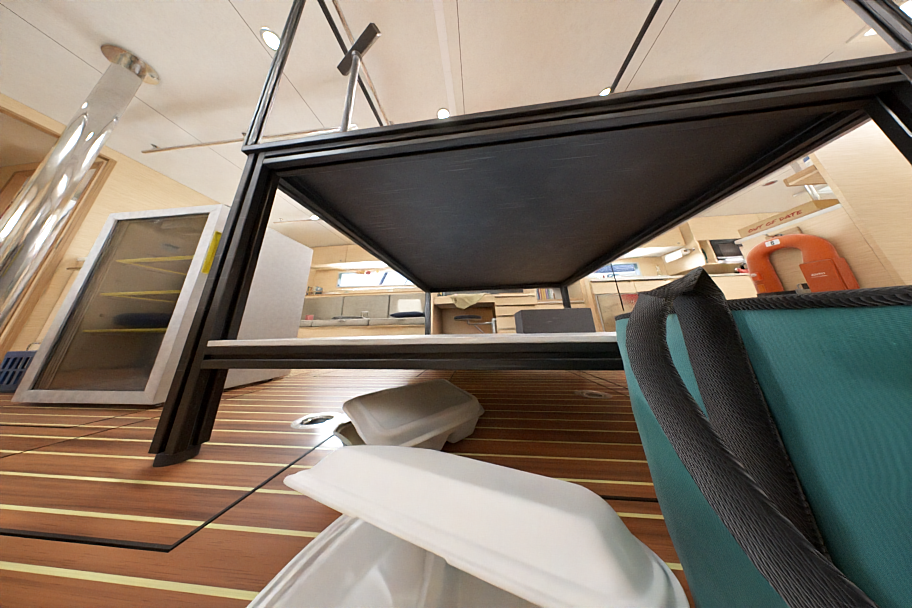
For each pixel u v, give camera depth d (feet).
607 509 0.408
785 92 1.214
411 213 2.537
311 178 1.947
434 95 4.138
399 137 1.510
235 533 0.692
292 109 4.350
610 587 0.257
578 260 4.313
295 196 2.017
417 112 4.450
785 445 0.253
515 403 1.916
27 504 0.829
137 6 2.969
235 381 2.597
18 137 4.852
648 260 10.102
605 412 1.669
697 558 0.390
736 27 3.273
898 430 0.183
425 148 1.511
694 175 1.989
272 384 2.839
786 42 3.455
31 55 3.460
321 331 8.032
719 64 3.727
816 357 0.223
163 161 5.575
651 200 2.361
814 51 3.573
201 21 3.119
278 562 0.601
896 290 0.176
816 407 0.227
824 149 3.172
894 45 1.236
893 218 2.788
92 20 3.092
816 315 0.220
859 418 0.201
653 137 1.590
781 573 0.170
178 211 2.615
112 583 0.556
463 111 4.445
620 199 2.334
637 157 1.772
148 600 0.519
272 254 3.178
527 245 3.527
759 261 3.710
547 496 0.403
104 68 3.642
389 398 1.252
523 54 3.550
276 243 3.255
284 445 1.245
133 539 0.677
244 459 1.110
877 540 0.195
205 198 6.940
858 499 0.203
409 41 3.369
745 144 1.664
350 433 1.217
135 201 5.485
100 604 0.512
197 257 2.373
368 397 1.223
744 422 0.282
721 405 0.309
